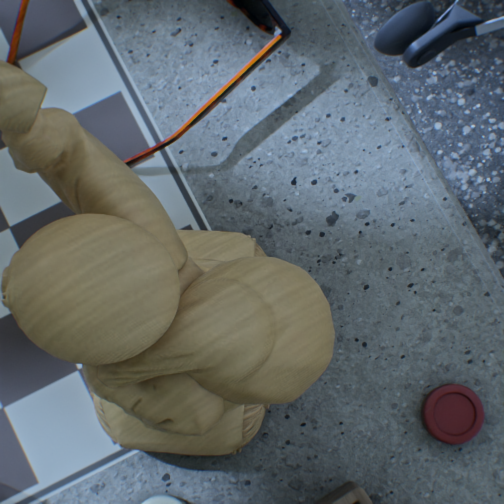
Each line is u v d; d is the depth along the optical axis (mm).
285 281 341
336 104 546
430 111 1319
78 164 311
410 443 509
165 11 557
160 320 294
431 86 1326
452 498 504
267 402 346
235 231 532
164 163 539
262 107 546
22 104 262
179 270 342
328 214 533
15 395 515
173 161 539
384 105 546
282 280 341
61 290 281
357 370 517
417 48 479
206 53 552
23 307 285
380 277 527
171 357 315
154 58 552
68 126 308
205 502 504
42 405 514
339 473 507
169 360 315
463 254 529
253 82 549
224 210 534
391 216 533
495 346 519
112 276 285
